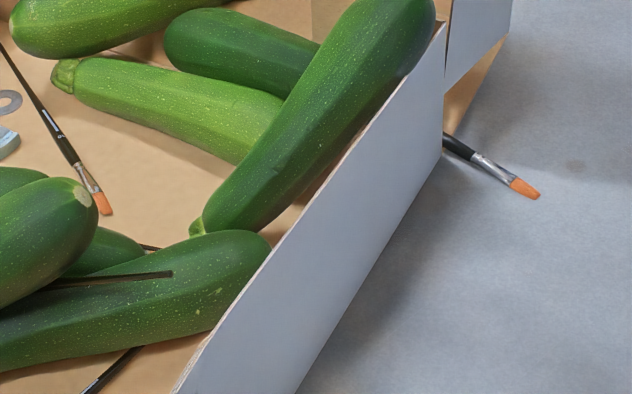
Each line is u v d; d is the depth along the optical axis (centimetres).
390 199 72.9
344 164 65.1
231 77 80.0
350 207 67.4
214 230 72.5
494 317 70.2
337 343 69.5
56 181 63.5
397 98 69.1
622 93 83.3
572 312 70.0
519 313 70.2
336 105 69.2
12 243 62.5
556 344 68.5
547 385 66.6
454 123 81.3
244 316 59.4
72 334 66.6
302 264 63.7
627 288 71.0
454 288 71.9
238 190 71.5
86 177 79.4
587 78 84.6
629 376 66.6
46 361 67.4
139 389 68.0
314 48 76.2
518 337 69.0
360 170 67.3
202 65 81.1
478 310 70.6
